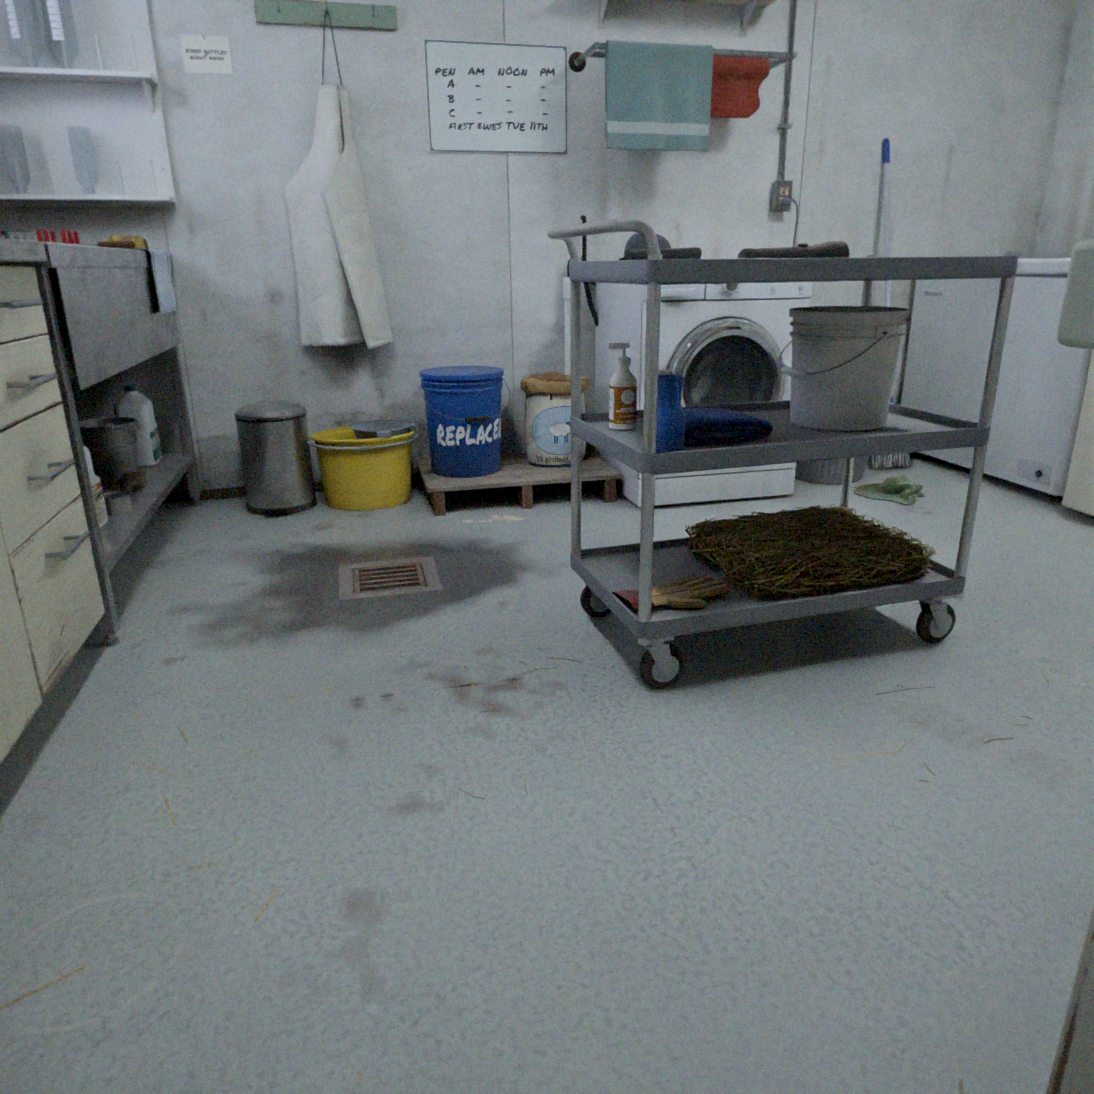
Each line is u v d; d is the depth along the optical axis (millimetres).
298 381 3072
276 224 2891
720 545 1891
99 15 2575
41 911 1125
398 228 2991
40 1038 938
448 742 1513
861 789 1364
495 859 1213
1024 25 3323
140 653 1880
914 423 1860
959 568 1806
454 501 3069
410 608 2110
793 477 3032
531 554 2495
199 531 2752
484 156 2986
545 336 3245
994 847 1226
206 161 2780
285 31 2719
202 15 2651
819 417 1794
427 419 2976
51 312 1677
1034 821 1282
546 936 1073
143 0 2590
